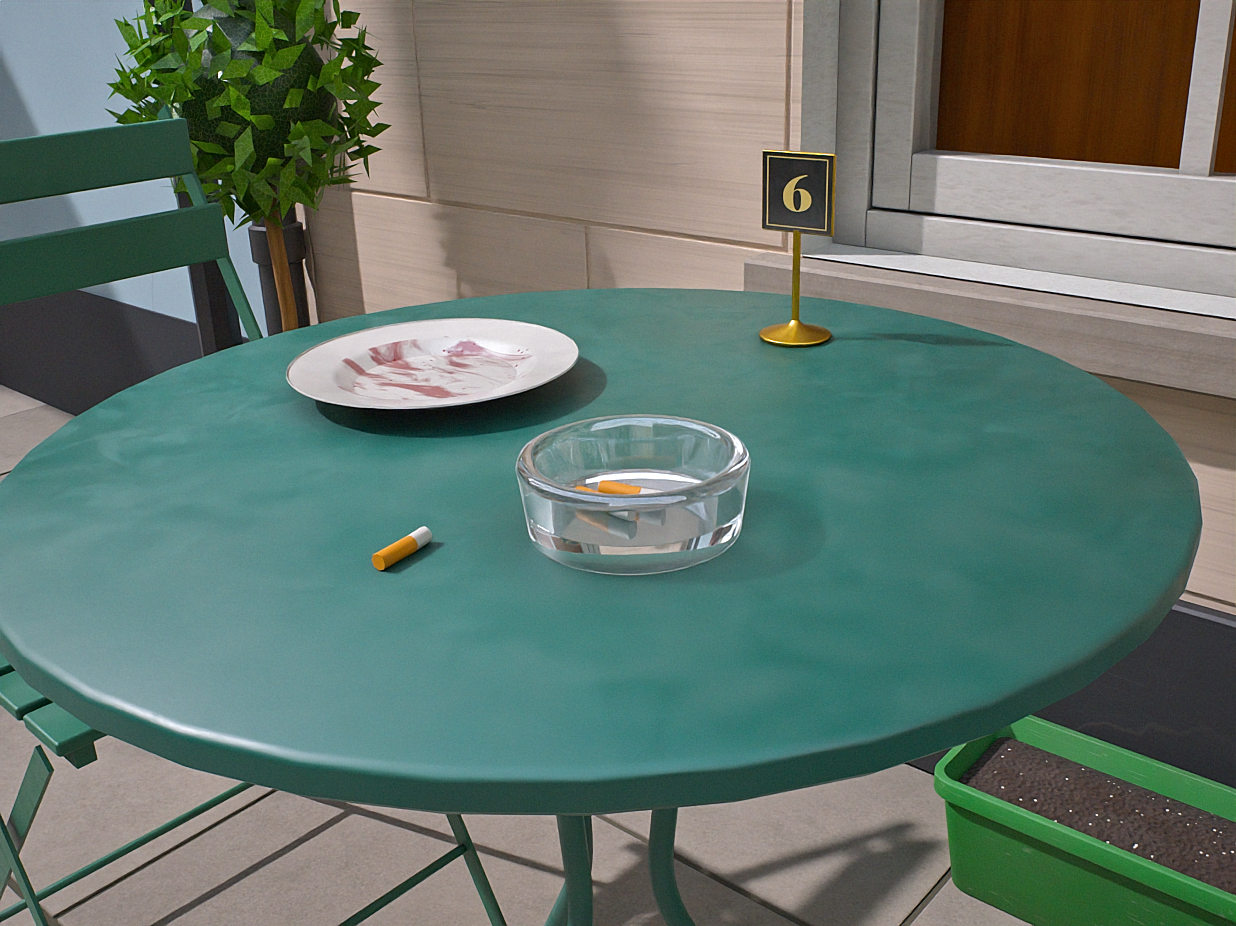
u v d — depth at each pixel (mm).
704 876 1364
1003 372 714
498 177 1710
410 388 709
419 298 1906
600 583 489
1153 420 635
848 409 665
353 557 518
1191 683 1254
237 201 1646
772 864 1379
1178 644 1251
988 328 1249
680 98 1467
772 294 895
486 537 532
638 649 442
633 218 1572
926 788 1494
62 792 1540
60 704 445
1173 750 1290
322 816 1480
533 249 1708
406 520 551
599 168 1584
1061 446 606
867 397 682
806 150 1385
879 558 501
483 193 1740
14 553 533
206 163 1565
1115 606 458
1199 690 1251
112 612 480
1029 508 541
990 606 462
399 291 1933
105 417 694
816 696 410
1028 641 438
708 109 1445
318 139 1558
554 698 414
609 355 770
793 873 1364
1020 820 1214
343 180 1679
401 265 1910
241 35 1509
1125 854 1151
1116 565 489
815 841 1412
